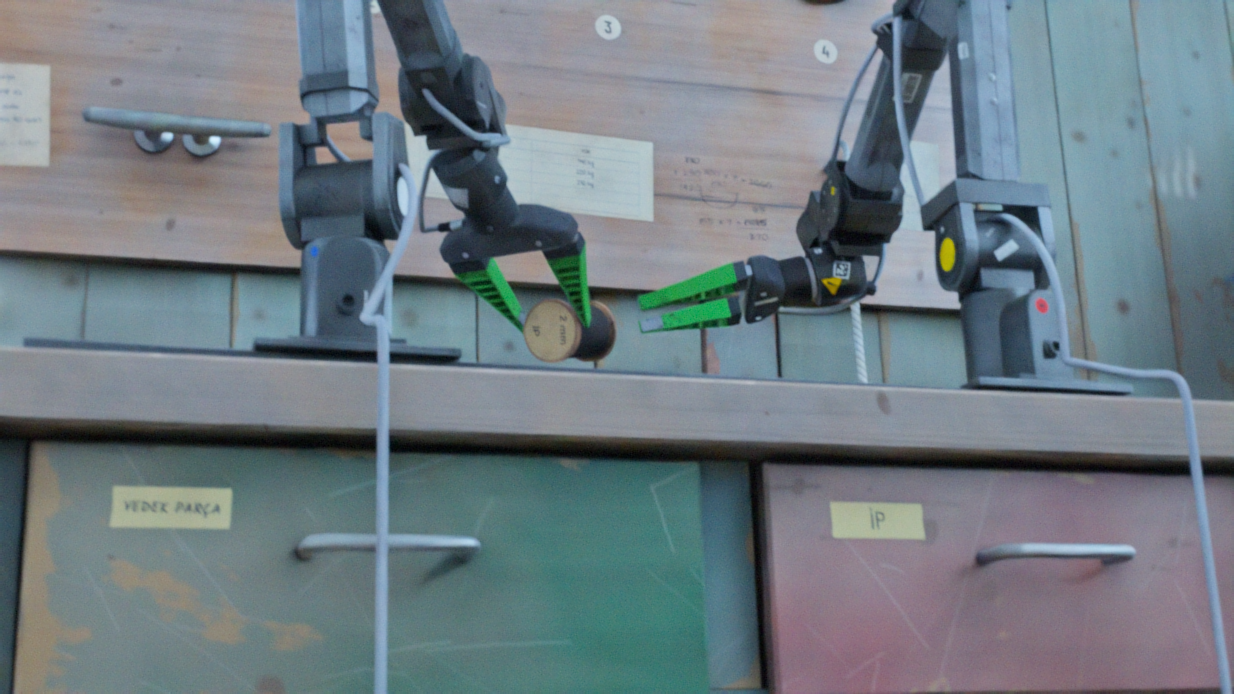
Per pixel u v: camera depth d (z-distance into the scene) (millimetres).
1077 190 2125
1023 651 1109
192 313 1730
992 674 1097
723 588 1078
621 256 1877
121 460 966
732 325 1727
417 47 1382
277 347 1051
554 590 1023
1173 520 1175
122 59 1764
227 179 1762
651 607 1039
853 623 1077
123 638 938
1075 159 2138
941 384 1982
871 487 1110
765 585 1078
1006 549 1091
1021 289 1297
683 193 1925
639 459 1066
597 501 1048
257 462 990
